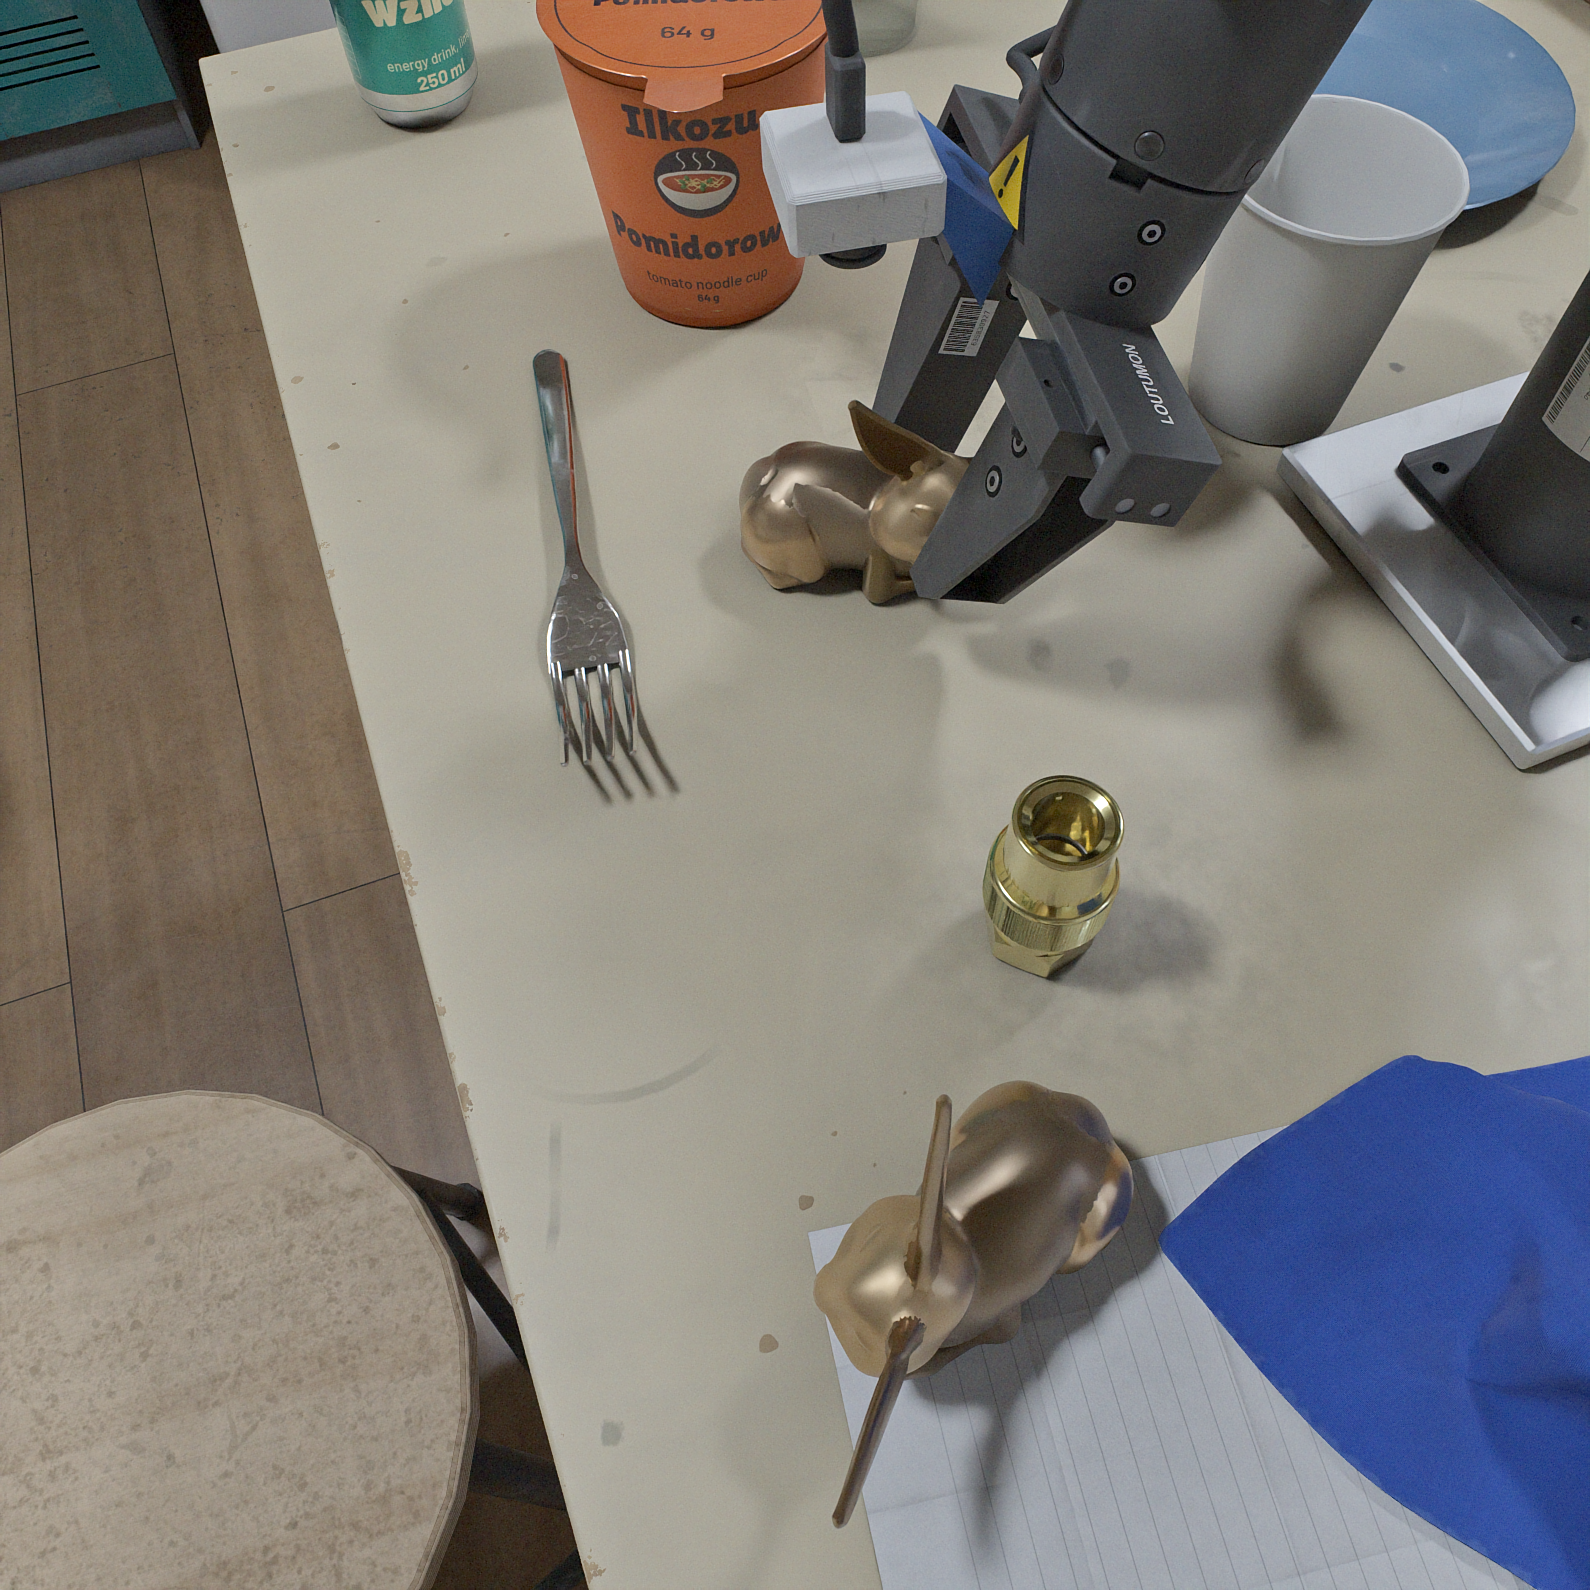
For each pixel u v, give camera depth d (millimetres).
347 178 552
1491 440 413
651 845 381
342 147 563
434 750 400
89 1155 620
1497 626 403
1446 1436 294
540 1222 326
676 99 388
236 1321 580
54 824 1254
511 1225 326
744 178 439
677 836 383
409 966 1172
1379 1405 297
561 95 581
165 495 1477
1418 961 358
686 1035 351
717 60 404
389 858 1229
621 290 510
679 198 443
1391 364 482
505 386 483
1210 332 440
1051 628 420
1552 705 387
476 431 471
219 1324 580
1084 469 321
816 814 386
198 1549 534
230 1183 612
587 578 419
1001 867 332
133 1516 540
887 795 389
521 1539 936
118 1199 609
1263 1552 285
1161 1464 295
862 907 370
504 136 565
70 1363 572
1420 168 413
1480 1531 284
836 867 377
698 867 377
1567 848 376
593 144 442
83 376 1584
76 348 1611
